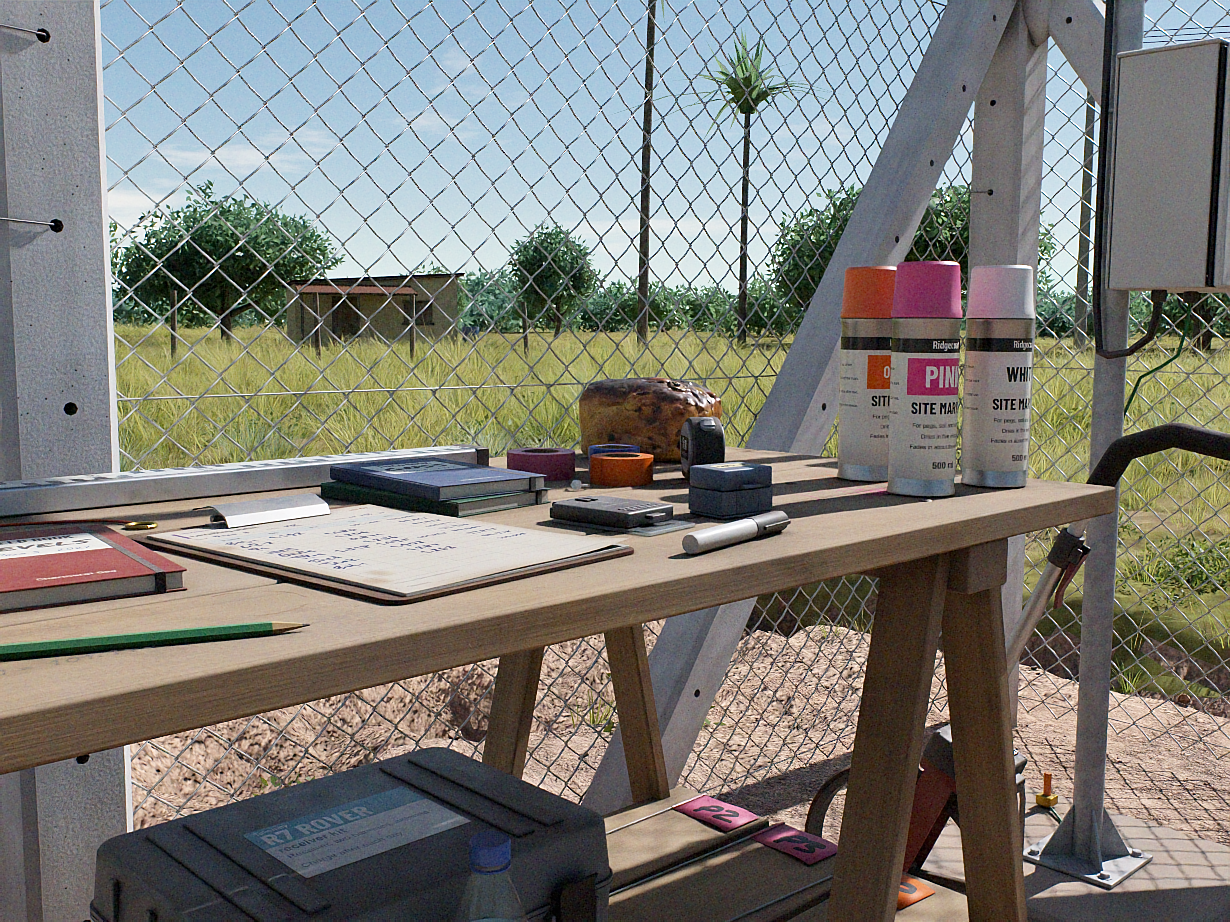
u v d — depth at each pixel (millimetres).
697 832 1524
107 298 1327
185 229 47789
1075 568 1527
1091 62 2517
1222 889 1922
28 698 534
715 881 1391
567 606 734
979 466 1238
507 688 1466
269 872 1014
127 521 985
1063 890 1915
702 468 1041
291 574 782
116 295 49720
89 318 1313
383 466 1165
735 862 1440
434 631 667
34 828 1319
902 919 1305
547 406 10579
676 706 2033
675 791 1657
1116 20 1871
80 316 1306
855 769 1108
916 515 1059
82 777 1348
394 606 710
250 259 48395
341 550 851
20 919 1347
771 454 1545
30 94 1253
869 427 1268
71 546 810
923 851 1748
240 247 48023
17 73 1243
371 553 841
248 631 637
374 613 693
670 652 2088
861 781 1101
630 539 934
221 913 951
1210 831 2273
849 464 1282
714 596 827
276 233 49751
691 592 811
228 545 868
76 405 1310
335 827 1113
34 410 1281
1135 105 1749
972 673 1191
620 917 1305
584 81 1930
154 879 1008
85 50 1287
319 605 711
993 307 1216
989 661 1172
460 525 958
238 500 1122
